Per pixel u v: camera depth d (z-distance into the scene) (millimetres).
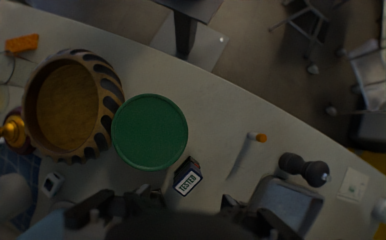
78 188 328
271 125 368
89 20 1127
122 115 254
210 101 352
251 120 363
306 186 387
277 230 87
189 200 355
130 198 107
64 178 322
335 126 1396
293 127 375
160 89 340
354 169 407
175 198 352
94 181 332
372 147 1274
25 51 294
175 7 507
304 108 1347
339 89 1390
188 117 349
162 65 339
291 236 76
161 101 260
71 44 313
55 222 255
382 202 407
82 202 87
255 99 362
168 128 263
